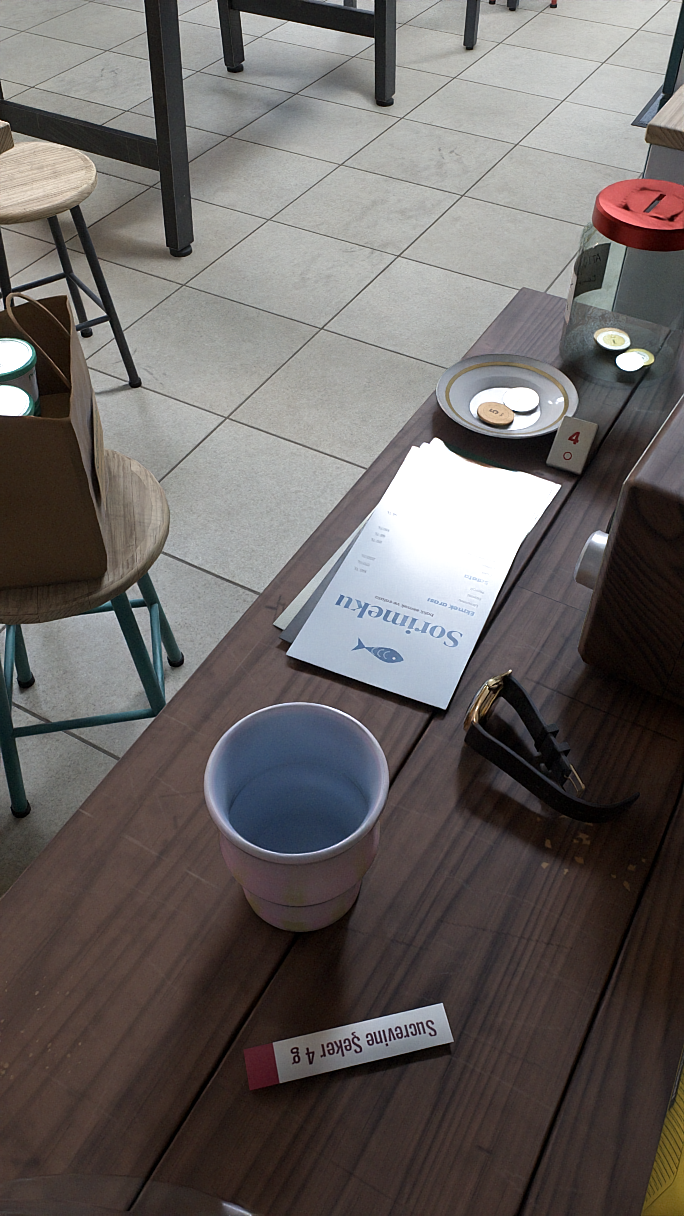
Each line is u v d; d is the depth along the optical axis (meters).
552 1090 0.420
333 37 3.726
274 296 2.466
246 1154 0.402
